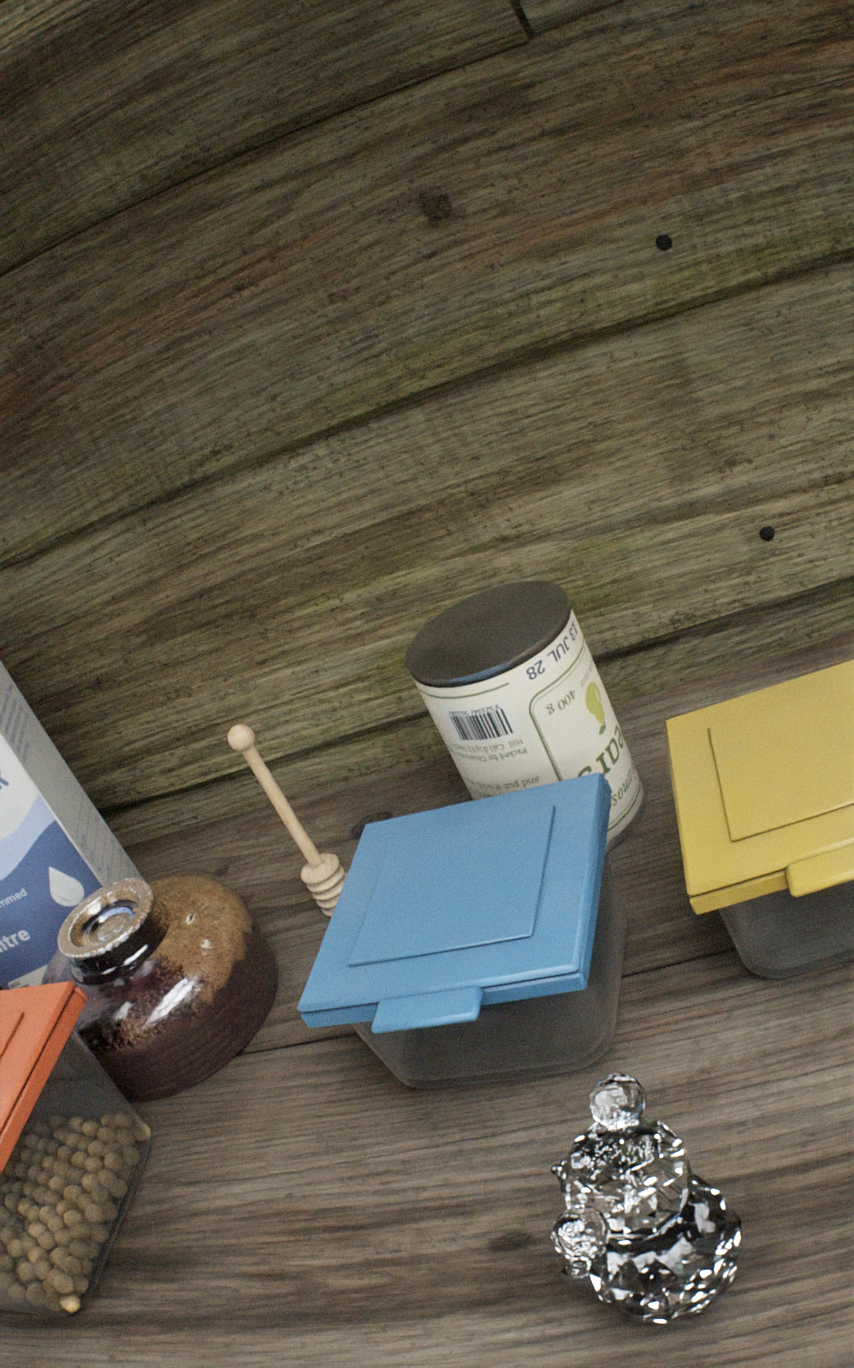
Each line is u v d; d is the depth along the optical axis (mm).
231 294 561
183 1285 398
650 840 517
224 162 525
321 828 643
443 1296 354
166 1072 490
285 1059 492
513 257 533
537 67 484
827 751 404
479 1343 332
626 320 541
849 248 504
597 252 526
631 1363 304
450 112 501
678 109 485
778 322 538
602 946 472
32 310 576
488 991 386
